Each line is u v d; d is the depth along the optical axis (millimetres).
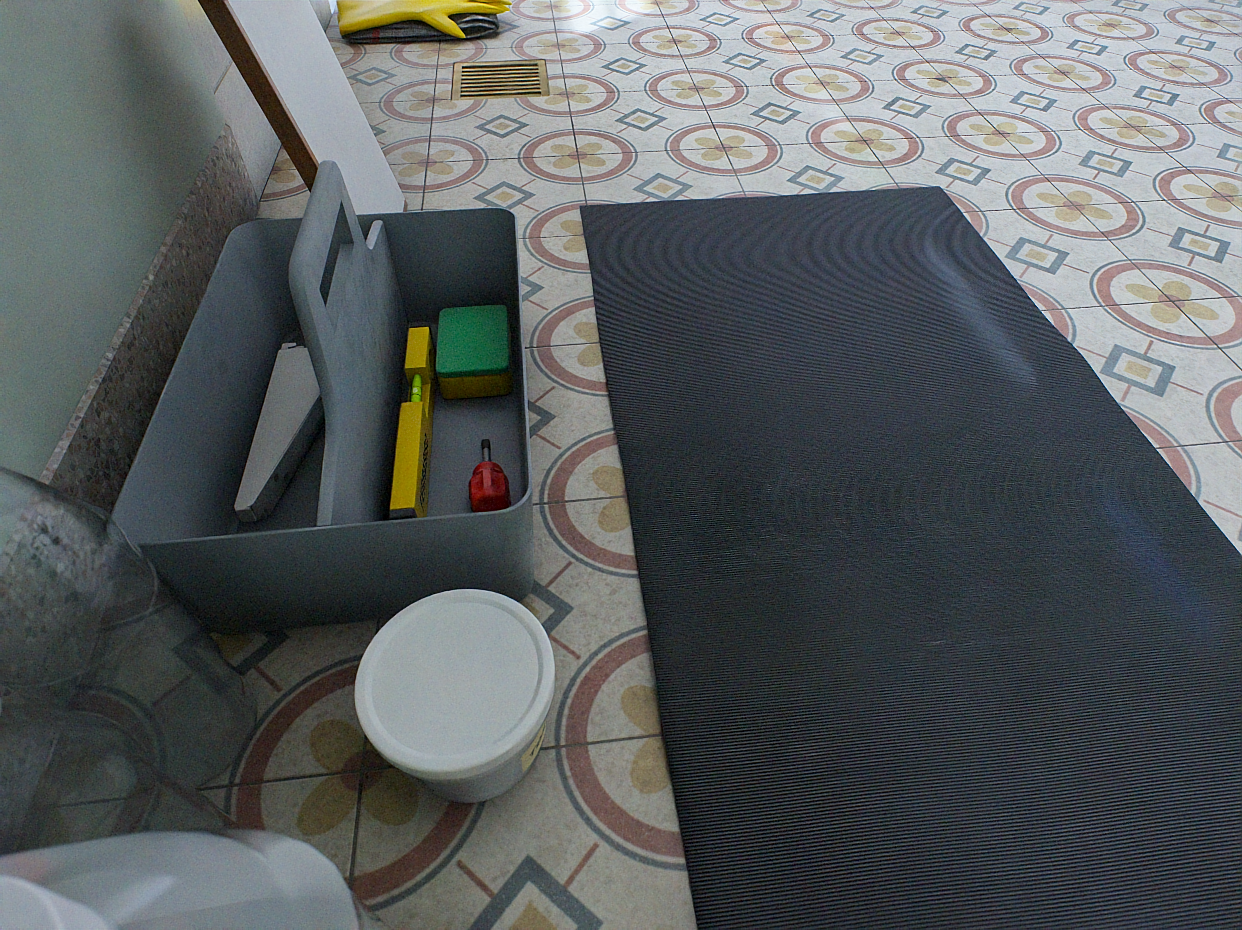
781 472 628
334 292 520
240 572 464
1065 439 656
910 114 1103
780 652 516
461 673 420
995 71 1213
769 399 685
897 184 963
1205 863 429
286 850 231
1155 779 460
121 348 590
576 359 728
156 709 491
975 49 1277
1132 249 865
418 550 469
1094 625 532
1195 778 461
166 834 213
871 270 827
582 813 449
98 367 564
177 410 529
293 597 495
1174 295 805
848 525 591
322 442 646
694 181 965
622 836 441
